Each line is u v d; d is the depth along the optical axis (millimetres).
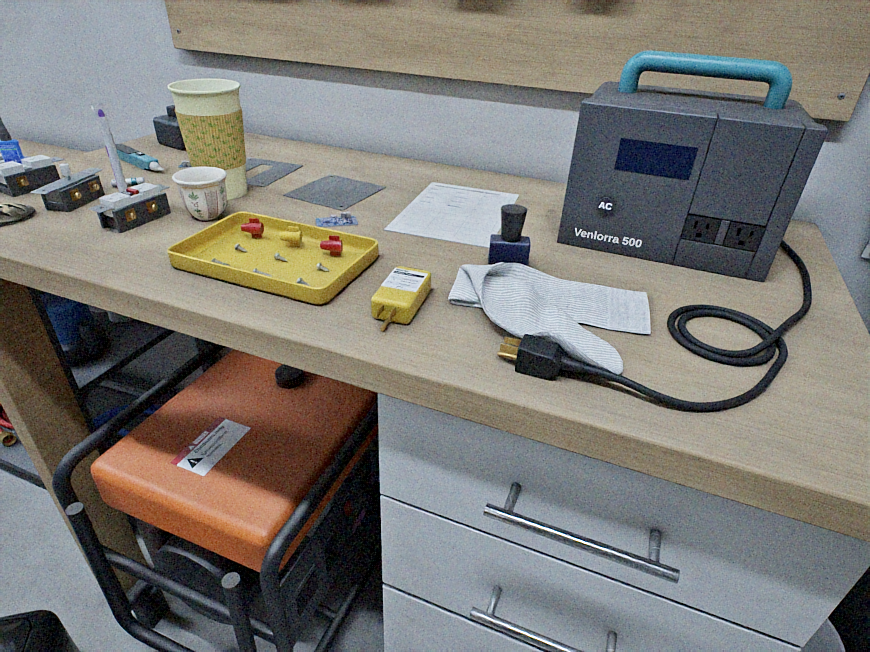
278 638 830
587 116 604
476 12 796
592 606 574
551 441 444
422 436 540
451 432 521
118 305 576
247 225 653
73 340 1142
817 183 761
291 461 904
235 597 770
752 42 693
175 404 1007
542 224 742
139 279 578
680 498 457
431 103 909
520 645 665
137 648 1118
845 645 964
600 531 513
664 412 433
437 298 568
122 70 1116
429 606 699
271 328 511
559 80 800
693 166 590
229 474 876
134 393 1598
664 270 641
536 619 624
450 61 844
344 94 960
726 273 633
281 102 1015
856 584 978
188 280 580
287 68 976
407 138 957
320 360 500
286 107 1016
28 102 1266
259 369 1102
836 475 385
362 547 1329
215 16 955
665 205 621
